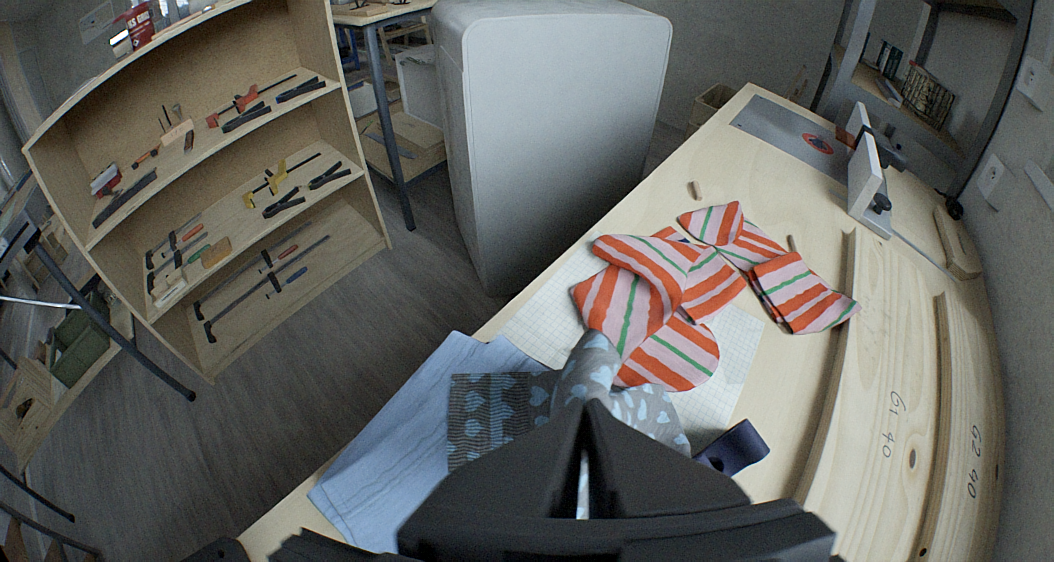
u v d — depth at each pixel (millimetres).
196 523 585
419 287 1273
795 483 175
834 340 250
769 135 500
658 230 335
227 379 947
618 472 58
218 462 748
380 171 1365
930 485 142
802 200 385
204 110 826
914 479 139
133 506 513
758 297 283
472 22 612
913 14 839
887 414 181
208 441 784
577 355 141
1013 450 111
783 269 289
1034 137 179
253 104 835
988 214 328
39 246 303
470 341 229
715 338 256
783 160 449
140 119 637
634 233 330
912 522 117
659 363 240
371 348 1097
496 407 190
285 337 1091
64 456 446
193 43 678
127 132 612
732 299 275
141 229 775
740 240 327
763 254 315
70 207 387
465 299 1247
